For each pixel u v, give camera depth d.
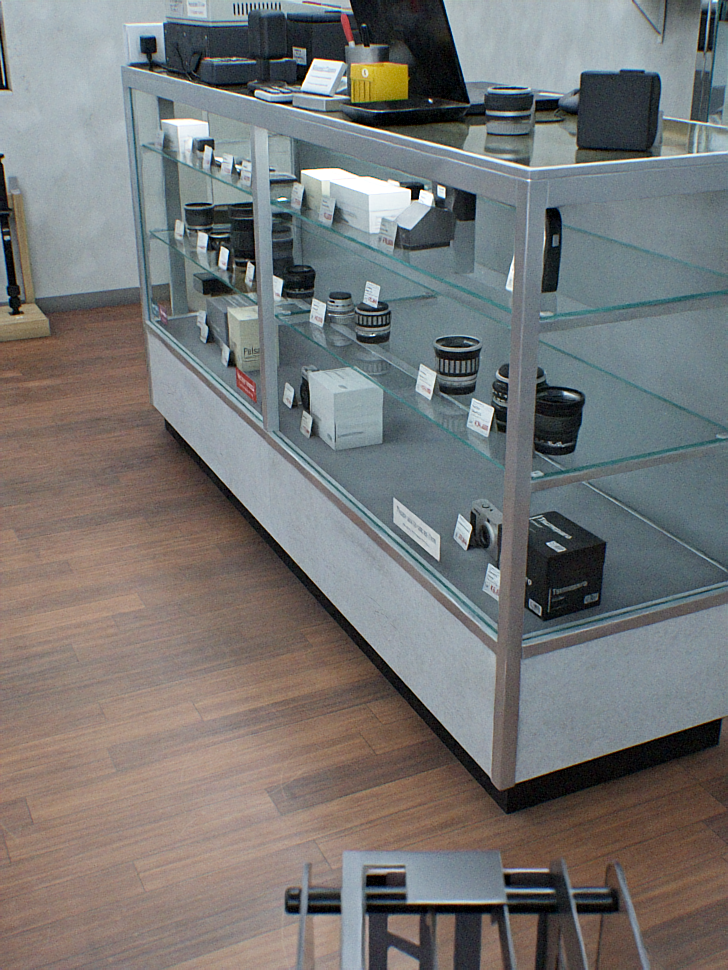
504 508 1.488
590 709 1.669
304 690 2.003
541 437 1.559
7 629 2.197
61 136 4.027
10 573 2.402
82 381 3.525
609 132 1.430
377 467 2.130
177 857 1.628
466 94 1.773
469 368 1.768
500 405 1.625
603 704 1.677
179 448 3.024
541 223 1.332
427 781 1.776
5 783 1.780
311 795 1.748
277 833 1.672
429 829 1.677
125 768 1.811
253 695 1.991
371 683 2.021
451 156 1.451
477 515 1.830
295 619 2.223
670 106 3.135
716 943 1.477
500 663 1.573
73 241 4.174
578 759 1.697
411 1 1.780
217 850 1.641
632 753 1.774
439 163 1.481
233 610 2.256
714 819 1.692
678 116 3.114
